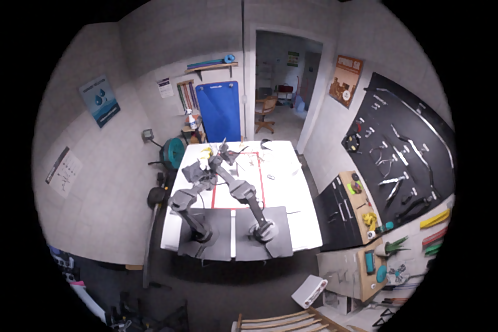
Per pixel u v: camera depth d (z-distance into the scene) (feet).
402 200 1.238
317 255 3.681
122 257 2.400
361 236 2.060
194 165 3.714
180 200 1.440
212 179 2.253
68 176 1.030
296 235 2.393
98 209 2.079
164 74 3.640
